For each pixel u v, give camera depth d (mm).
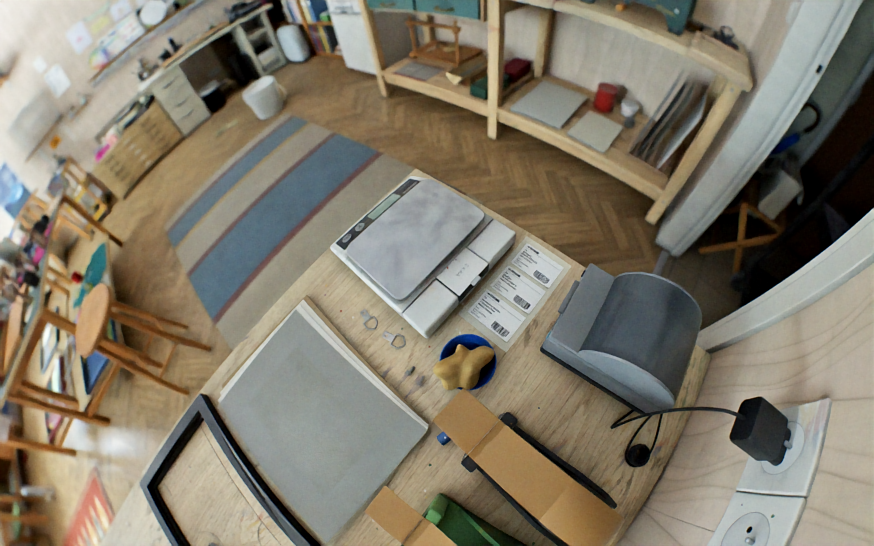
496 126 1618
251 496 311
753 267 991
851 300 129
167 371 1166
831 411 109
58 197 952
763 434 139
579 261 1293
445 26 1549
